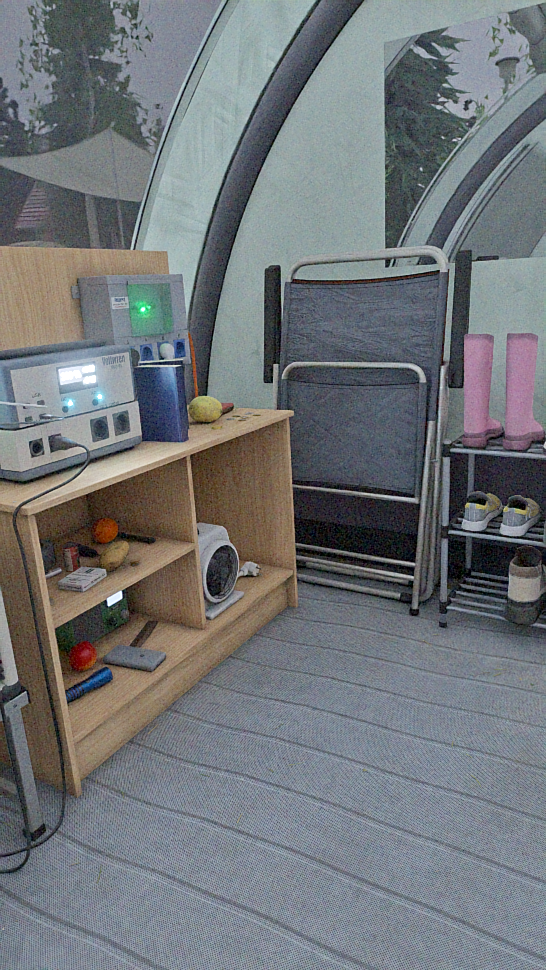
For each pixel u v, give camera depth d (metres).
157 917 1.060
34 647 1.251
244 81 1.951
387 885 1.094
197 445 1.525
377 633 1.882
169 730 1.514
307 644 1.845
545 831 1.182
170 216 2.086
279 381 2.157
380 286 1.980
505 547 2.090
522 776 1.314
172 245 2.170
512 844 1.159
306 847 1.177
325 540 2.422
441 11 1.760
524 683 1.614
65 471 1.358
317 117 2.008
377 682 1.651
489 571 2.139
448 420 2.065
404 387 1.930
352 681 1.661
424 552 2.034
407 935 1.008
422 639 1.837
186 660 1.644
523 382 1.610
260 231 2.209
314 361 2.107
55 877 1.144
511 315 1.884
